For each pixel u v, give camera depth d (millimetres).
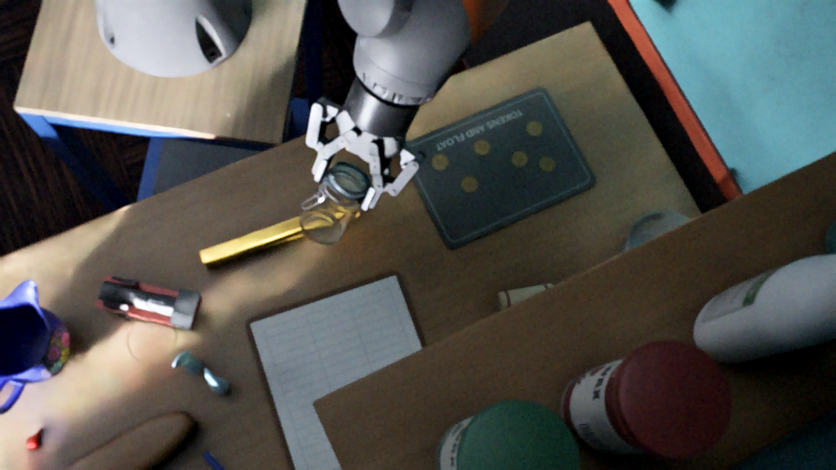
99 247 1146
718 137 1247
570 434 510
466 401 665
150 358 1112
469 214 1216
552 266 1211
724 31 1132
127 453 1026
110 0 1155
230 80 1275
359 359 1139
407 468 646
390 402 659
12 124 2101
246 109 1264
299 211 1192
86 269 1135
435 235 1204
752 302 602
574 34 1323
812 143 1062
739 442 681
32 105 1229
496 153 1248
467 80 1279
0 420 1070
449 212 1213
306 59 1783
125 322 1122
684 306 708
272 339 1133
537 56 1305
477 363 675
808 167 759
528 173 1244
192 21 1184
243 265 1161
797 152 1096
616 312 700
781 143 1118
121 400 1093
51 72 1246
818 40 979
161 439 1035
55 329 1022
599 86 1302
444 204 1216
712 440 517
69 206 2059
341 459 643
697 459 673
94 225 1153
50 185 2069
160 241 1157
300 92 2213
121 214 1162
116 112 1240
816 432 677
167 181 1848
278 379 1120
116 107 1242
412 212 1210
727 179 1259
